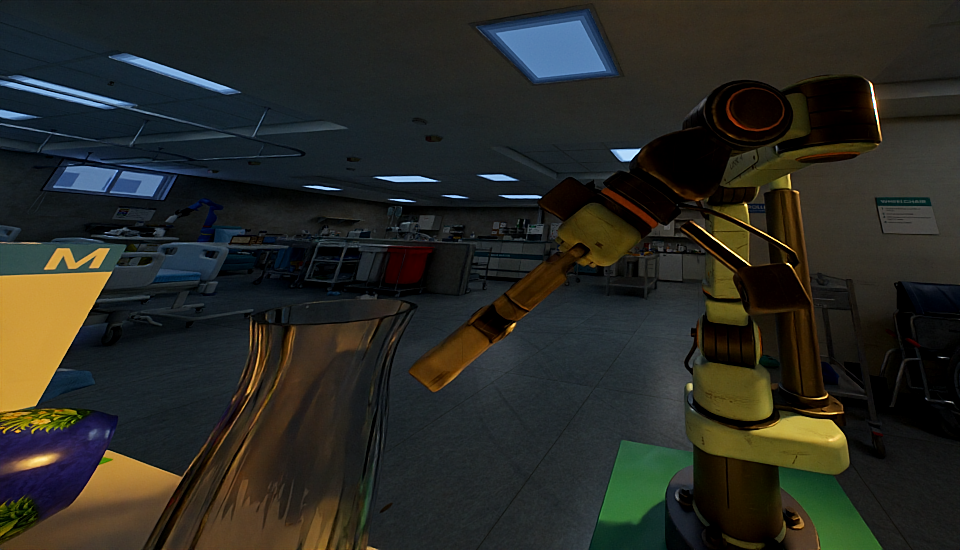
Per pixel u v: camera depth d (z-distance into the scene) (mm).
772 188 530
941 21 1501
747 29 1440
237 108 2947
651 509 418
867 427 1570
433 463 1202
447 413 1546
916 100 2038
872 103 166
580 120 2600
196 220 6273
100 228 5263
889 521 1024
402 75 1981
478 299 4424
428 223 10135
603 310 4033
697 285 6996
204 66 1967
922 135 2223
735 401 380
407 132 3081
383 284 4827
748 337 405
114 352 2115
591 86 2025
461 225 10002
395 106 2465
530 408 1622
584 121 2618
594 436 1409
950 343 1623
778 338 461
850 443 1433
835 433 360
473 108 2444
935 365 1807
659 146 156
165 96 2739
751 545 332
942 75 1950
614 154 3971
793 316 449
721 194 369
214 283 2628
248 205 7004
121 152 4447
